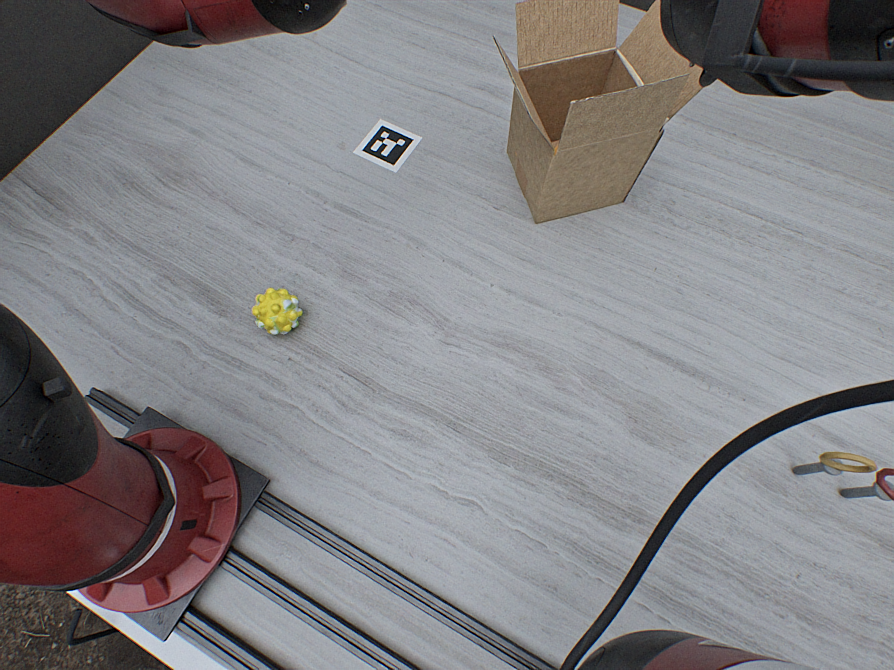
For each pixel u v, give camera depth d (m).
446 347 0.699
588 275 0.742
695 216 0.782
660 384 0.677
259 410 0.665
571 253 0.757
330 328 0.710
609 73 0.729
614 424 0.656
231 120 0.862
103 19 0.844
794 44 0.207
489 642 0.547
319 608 0.557
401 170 0.819
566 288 0.734
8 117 0.783
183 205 0.794
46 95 0.817
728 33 0.224
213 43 0.457
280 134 0.850
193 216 0.785
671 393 0.672
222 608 0.575
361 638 0.545
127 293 0.733
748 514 0.612
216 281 0.740
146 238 0.770
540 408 0.664
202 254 0.758
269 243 0.766
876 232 0.770
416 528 0.607
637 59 0.670
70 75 0.836
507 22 0.956
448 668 0.552
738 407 0.664
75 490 0.356
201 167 0.823
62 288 0.737
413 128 0.854
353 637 0.546
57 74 0.818
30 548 0.357
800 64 0.193
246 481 0.604
